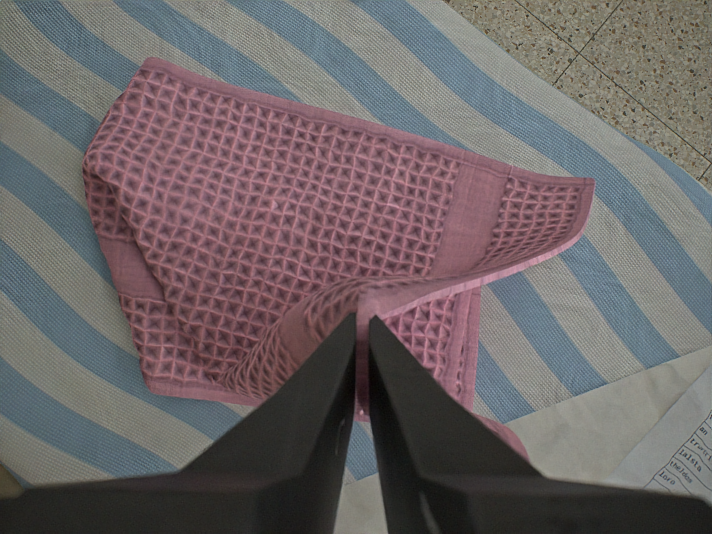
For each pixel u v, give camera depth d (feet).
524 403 0.977
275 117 0.985
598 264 1.010
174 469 0.922
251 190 0.952
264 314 0.934
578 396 0.983
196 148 0.955
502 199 0.990
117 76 0.981
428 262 0.955
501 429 0.539
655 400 0.992
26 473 0.895
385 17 1.012
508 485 0.190
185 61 0.992
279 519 0.198
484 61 1.018
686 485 0.979
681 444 0.986
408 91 1.013
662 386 0.995
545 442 0.970
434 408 0.281
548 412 0.975
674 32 4.239
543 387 0.982
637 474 0.975
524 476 0.231
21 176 0.952
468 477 0.223
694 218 1.010
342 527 0.932
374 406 0.354
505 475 0.231
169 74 0.958
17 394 0.912
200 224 0.914
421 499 0.230
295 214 0.949
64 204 0.953
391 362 0.330
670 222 1.013
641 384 0.993
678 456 0.983
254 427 0.264
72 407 0.921
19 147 0.957
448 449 0.248
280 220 0.944
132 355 0.937
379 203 0.976
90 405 0.924
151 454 0.922
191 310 0.905
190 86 0.971
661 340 1.002
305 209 0.954
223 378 0.892
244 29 1.005
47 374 0.923
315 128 0.989
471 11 4.137
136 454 0.919
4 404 0.906
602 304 1.003
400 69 1.013
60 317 0.934
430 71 1.013
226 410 0.939
